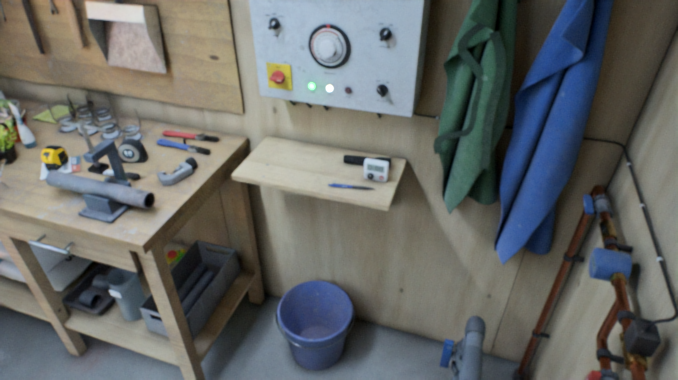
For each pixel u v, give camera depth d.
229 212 1.978
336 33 1.203
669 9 1.050
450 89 1.265
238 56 1.509
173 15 1.485
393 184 1.400
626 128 1.231
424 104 1.387
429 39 1.270
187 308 1.831
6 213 1.374
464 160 1.310
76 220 1.315
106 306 1.876
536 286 1.647
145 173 1.505
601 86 1.192
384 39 1.170
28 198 1.404
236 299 1.933
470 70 1.174
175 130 1.739
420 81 1.312
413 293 1.885
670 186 0.941
